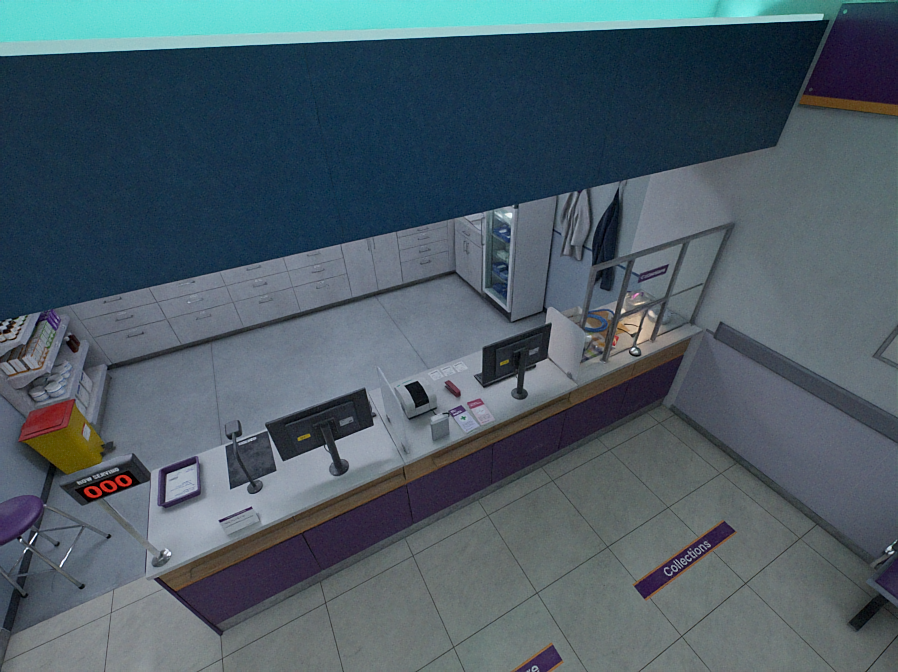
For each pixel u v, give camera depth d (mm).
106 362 4269
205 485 2202
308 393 4042
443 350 4522
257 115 1153
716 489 3134
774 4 2215
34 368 3157
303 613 2535
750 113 2145
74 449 3247
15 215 1029
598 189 3696
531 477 3250
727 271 2901
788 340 2690
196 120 1096
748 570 2675
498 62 1389
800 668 2271
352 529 2502
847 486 2656
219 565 2033
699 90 1889
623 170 1936
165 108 1054
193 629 2481
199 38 1030
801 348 2637
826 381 2557
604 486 3174
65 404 3267
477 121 1467
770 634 2398
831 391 2546
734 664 2291
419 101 1337
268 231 1334
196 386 4155
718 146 2167
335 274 4951
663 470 3274
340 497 2276
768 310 2741
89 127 1007
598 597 2570
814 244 2399
